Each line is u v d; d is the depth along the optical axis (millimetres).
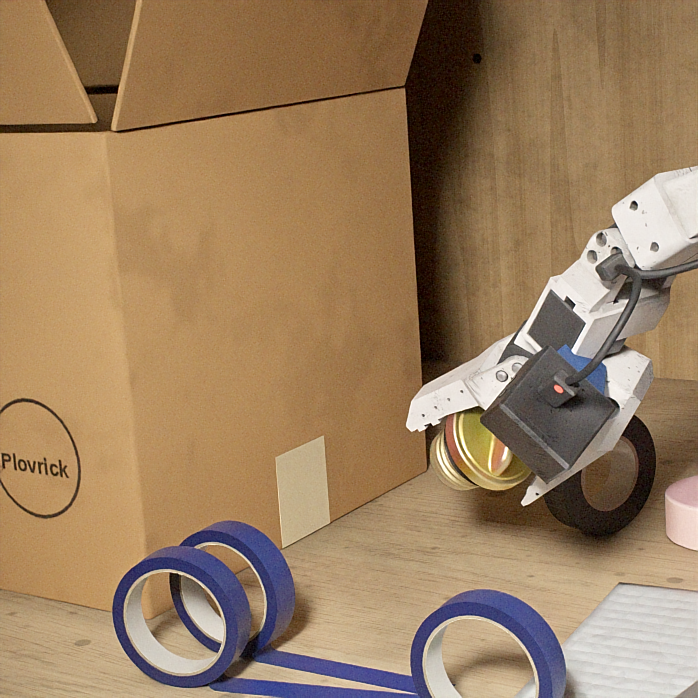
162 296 818
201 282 844
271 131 886
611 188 1250
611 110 1236
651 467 921
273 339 900
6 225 823
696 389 1212
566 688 715
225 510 874
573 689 714
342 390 962
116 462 816
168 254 820
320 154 927
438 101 1318
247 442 886
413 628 795
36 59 761
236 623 726
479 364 799
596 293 723
